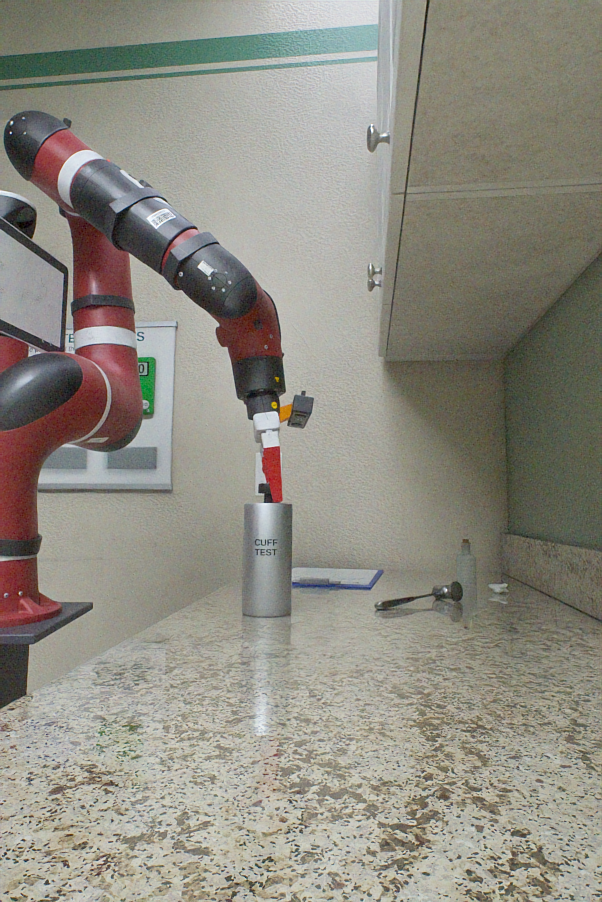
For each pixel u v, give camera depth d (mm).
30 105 1773
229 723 433
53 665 1583
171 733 413
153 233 807
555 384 1106
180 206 1681
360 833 289
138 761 367
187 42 1734
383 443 1543
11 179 1754
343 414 1564
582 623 822
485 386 1528
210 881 251
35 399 774
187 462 1599
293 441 1571
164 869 259
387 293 1066
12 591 782
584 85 535
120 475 1603
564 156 644
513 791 333
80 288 1009
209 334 1631
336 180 1635
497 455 1506
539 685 532
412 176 685
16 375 774
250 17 1719
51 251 1713
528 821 301
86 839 281
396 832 290
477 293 1058
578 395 985
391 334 1314
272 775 350
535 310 1146
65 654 1582
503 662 611
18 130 866
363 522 1528
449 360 1546
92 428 869
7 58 1799
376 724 433
